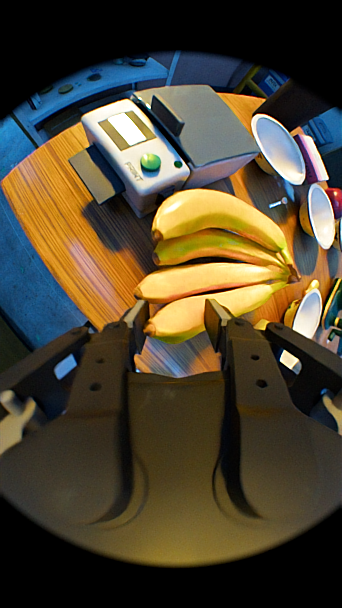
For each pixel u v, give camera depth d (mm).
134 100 57
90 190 96
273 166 123
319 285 287
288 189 190
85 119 54
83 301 155
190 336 104
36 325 880
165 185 97
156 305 182
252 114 125
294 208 204
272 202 188
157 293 108
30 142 428
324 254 267
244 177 165
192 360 221
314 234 177
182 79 410
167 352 204
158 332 81
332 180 907
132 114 63
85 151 80
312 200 181
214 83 482
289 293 251
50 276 838
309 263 252
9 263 695
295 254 231
